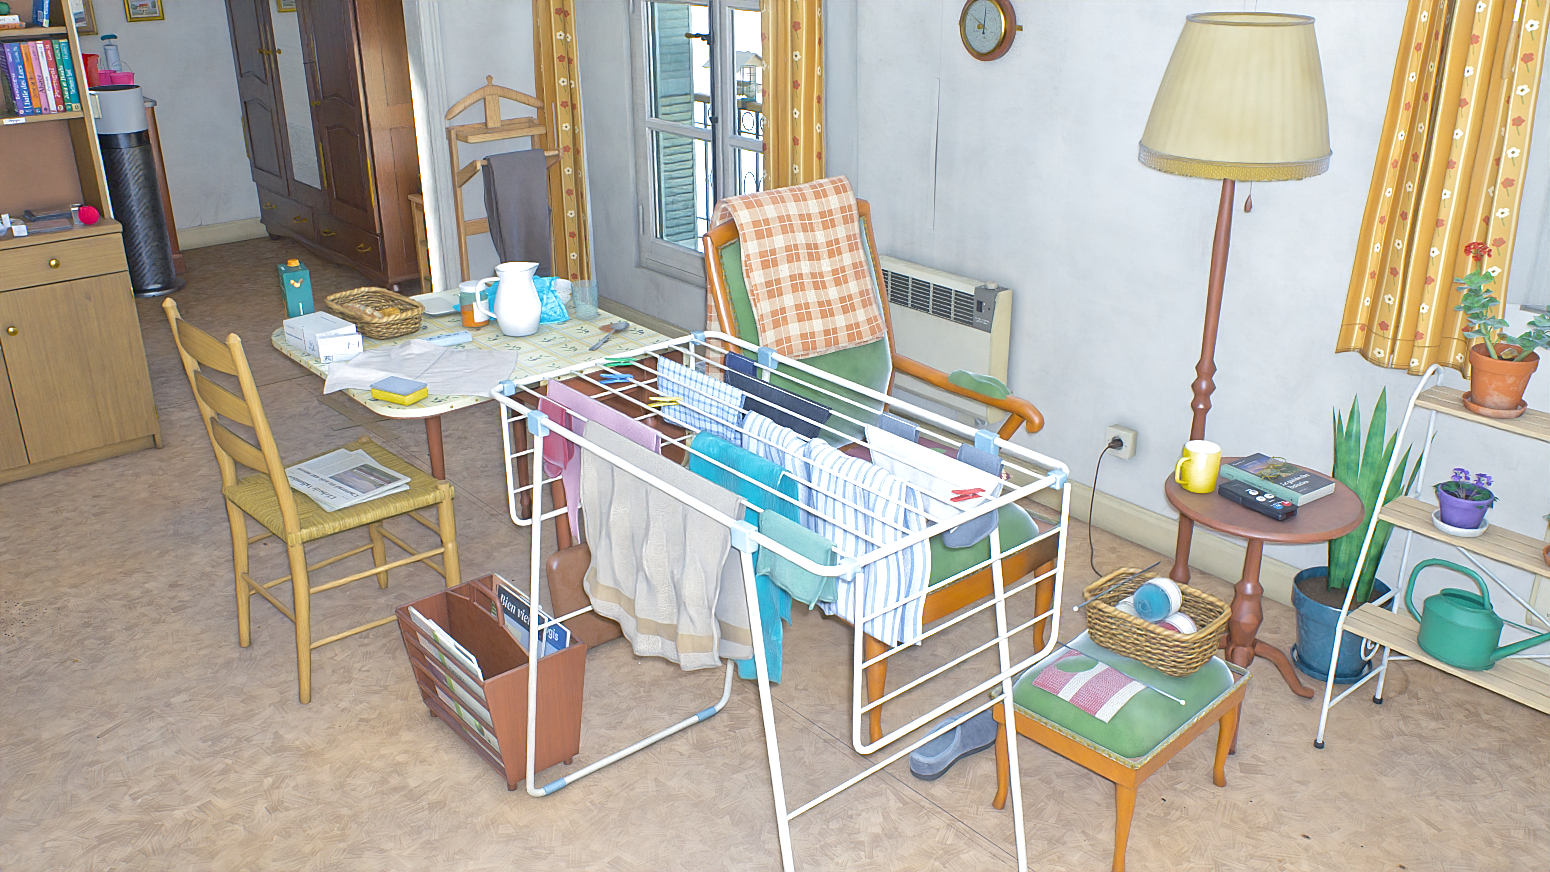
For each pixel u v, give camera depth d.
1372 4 2.985
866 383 3.266
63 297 4.227
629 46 5.286
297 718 3.083
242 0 6.640
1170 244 3.549
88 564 3.797
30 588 3.669
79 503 4.177
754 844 2.666
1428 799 2.782
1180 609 2.775
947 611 2.942
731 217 3.125
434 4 5.094
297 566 3.019
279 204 7.014
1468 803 2.769
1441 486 2.716
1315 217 3.215
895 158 4.261
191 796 2.820
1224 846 2.651
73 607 3.569
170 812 2.771
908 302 4.242
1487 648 2.633
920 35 4.048
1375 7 2.981
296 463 3.357
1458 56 2.658
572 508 2.540
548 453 2.427
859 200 3.311
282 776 2.881
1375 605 2.925
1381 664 3.264
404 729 3.040
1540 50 2.589
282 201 6.968
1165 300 3.606
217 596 3.620
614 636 3.372
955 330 4.110
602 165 5.603
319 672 3.264
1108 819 2.730
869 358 3.269
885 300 3.362
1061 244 3.832
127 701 3.153
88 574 3.741
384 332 3.293
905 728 1.966
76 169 4.461
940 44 3.995
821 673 3.244
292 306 3.309
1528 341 2.573
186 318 5.981
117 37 6.573
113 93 5.975
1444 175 2.747
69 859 2.639
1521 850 2.633
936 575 2.918
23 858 2.642
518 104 5.484
